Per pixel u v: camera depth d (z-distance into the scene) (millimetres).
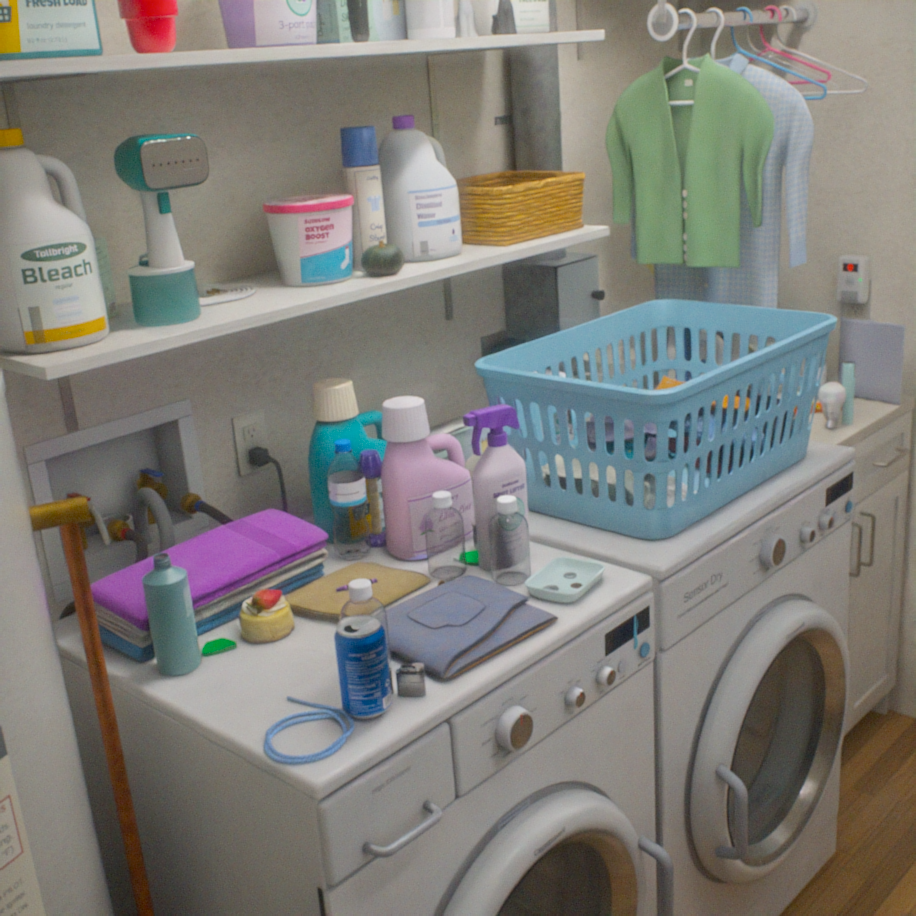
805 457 2218
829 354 2959
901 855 2583
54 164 1551
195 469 2027
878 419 2679
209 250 1975
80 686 1680
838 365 2839
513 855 1553
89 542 1968
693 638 1909
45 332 1533
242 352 2064
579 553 1900
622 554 1850
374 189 1959
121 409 1903
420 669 1465
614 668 1731
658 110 2479
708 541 1883
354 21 1815
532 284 2494
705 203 2462
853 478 2261
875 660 2964
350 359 2258
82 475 1963
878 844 2623
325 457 1913
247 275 2042
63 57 1516
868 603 2860
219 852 1525
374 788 1378
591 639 1670
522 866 1555
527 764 1617
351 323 2243
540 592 1706
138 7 1554
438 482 1866
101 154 1798
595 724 1730
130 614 1605
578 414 1879
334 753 1368
